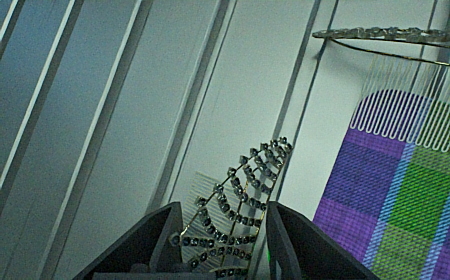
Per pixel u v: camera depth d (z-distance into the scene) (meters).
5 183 0.179
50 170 0.168
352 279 0.084
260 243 0.141
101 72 0.171
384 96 0.126
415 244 0.113
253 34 0.149
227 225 0.135
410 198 0.116
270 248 0.111
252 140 0.139
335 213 0.123
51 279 0.169
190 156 0.146
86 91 0.171
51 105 0.177
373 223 0.118
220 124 0.145
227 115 0.145
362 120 0.126
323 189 0.127
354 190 0.122
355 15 0.137
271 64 0.144
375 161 0.122
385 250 0.115
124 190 0.153
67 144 0.168
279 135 0.148
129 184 0.153
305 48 0.149
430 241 0.112
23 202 0.169
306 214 0.127
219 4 0.159
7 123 0.184
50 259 0.163
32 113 0.183
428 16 0.128
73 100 0.173
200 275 0.055
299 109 0.148
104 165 0.159
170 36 0.162
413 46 0.128
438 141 0.117
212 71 0.153
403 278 0.112
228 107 0.145
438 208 0.113
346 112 0.130
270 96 0.141
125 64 0.176
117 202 0.153
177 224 0.110
